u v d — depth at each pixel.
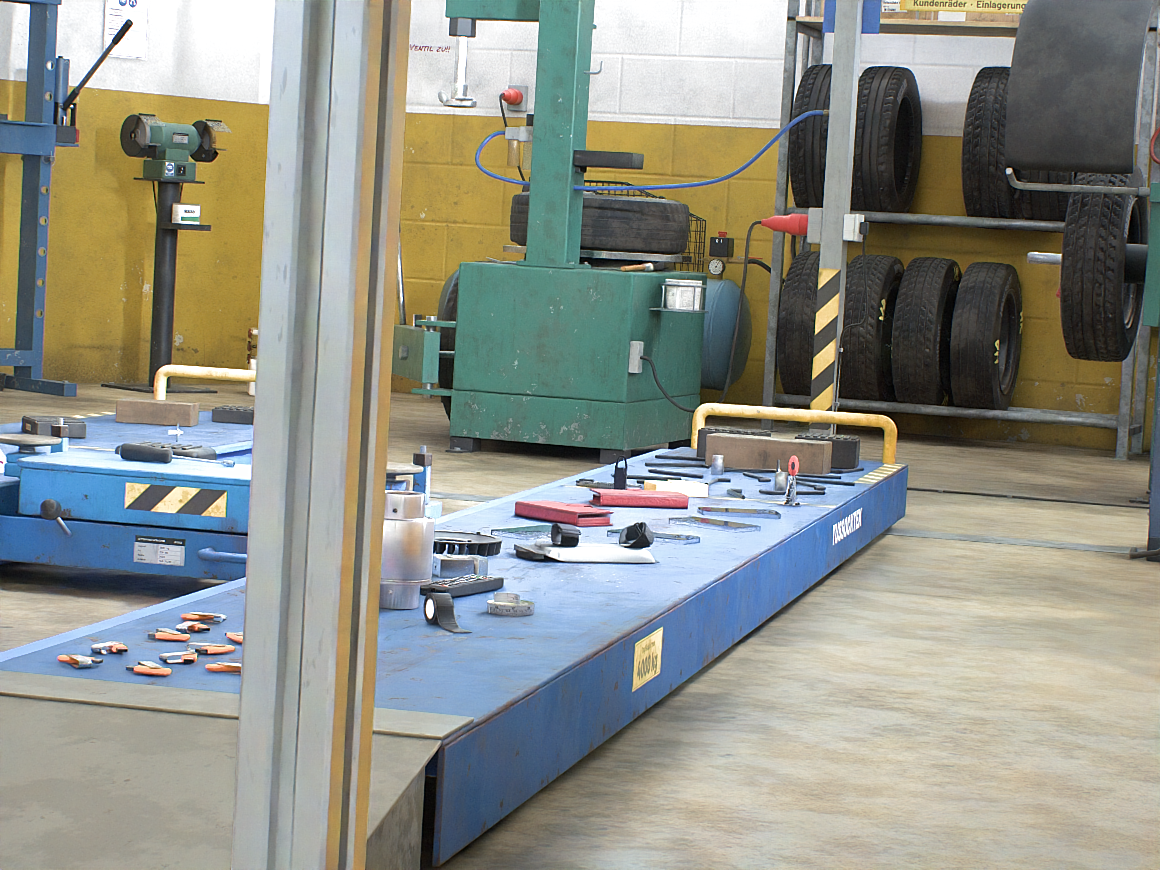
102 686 3.143
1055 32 8.432
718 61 11.469
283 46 0.812
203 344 11.835
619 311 8.780
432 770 3.019
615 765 3.777
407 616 3.900
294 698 0.828
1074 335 8.600
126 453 5.297
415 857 2.941
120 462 5.264
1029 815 3.599
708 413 7.411
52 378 11.315
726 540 5.156
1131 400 10.445
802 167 10.729
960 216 10.659
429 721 3.041
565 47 8.797
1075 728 4.299
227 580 5.085
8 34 11.022
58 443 5.315
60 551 5.157
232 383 11.963
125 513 5.142
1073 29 8.422
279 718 0.828
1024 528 7.502
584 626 3.903
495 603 3.973
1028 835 3.473
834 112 8.484
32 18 10.675
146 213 11.567
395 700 3.202
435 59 11.883
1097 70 8.338
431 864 3.124
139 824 2.742
